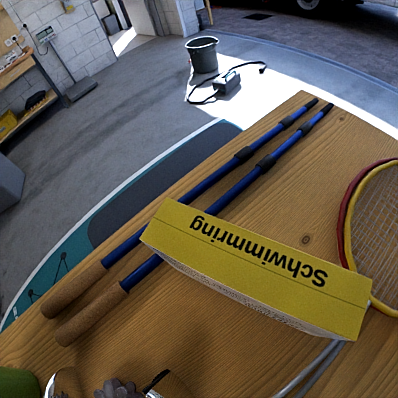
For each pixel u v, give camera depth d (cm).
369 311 21.2
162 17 284.6
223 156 38.7
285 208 31.1
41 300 31.0
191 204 34.9
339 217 27.5
